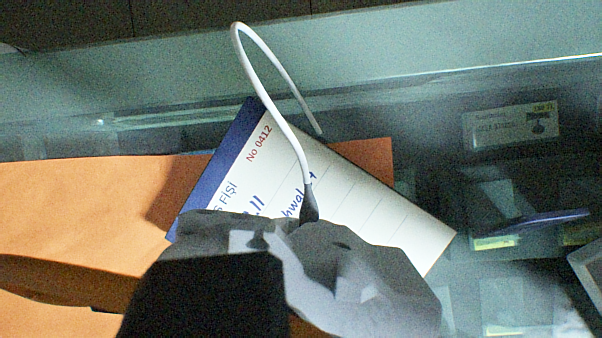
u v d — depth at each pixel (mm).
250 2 1112
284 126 142
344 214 202
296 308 74
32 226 232
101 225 227
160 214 222
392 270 87
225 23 1128
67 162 223
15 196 230
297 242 79
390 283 79
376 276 75
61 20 1174
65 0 1163
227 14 1124
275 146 200
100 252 230
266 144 200
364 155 205
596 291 193
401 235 200
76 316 238
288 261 73
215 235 87
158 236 225
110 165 221
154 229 224
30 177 227
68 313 238
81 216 227
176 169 217
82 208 227
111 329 236
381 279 76
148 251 227
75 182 225
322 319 74
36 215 230
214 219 90
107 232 227
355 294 70
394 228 200
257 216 97
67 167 224
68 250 232
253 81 138
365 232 202
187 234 89
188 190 218
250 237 72
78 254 231
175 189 219
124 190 222
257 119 198
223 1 1119
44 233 231
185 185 218
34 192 228
